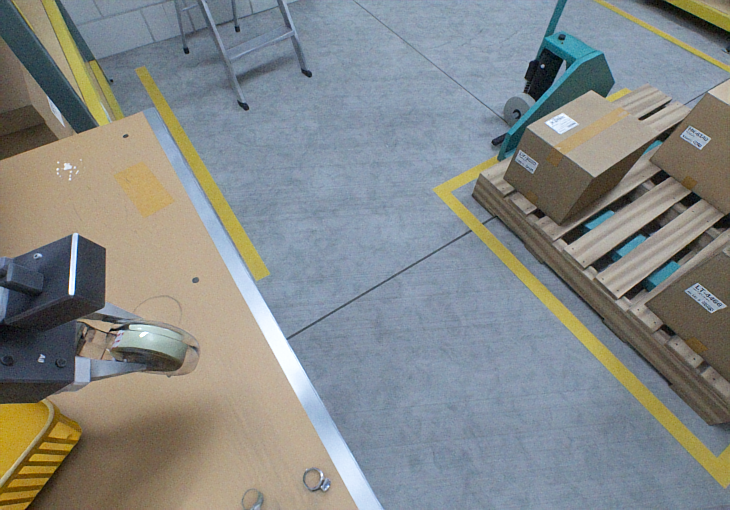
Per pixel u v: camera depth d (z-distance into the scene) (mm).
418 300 1487
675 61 2368
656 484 1175
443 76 2249
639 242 1543
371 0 2699
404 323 1436
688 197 1731
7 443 398
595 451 1220
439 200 1754
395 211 1716
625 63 2347
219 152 1891
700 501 1154
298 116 2041
